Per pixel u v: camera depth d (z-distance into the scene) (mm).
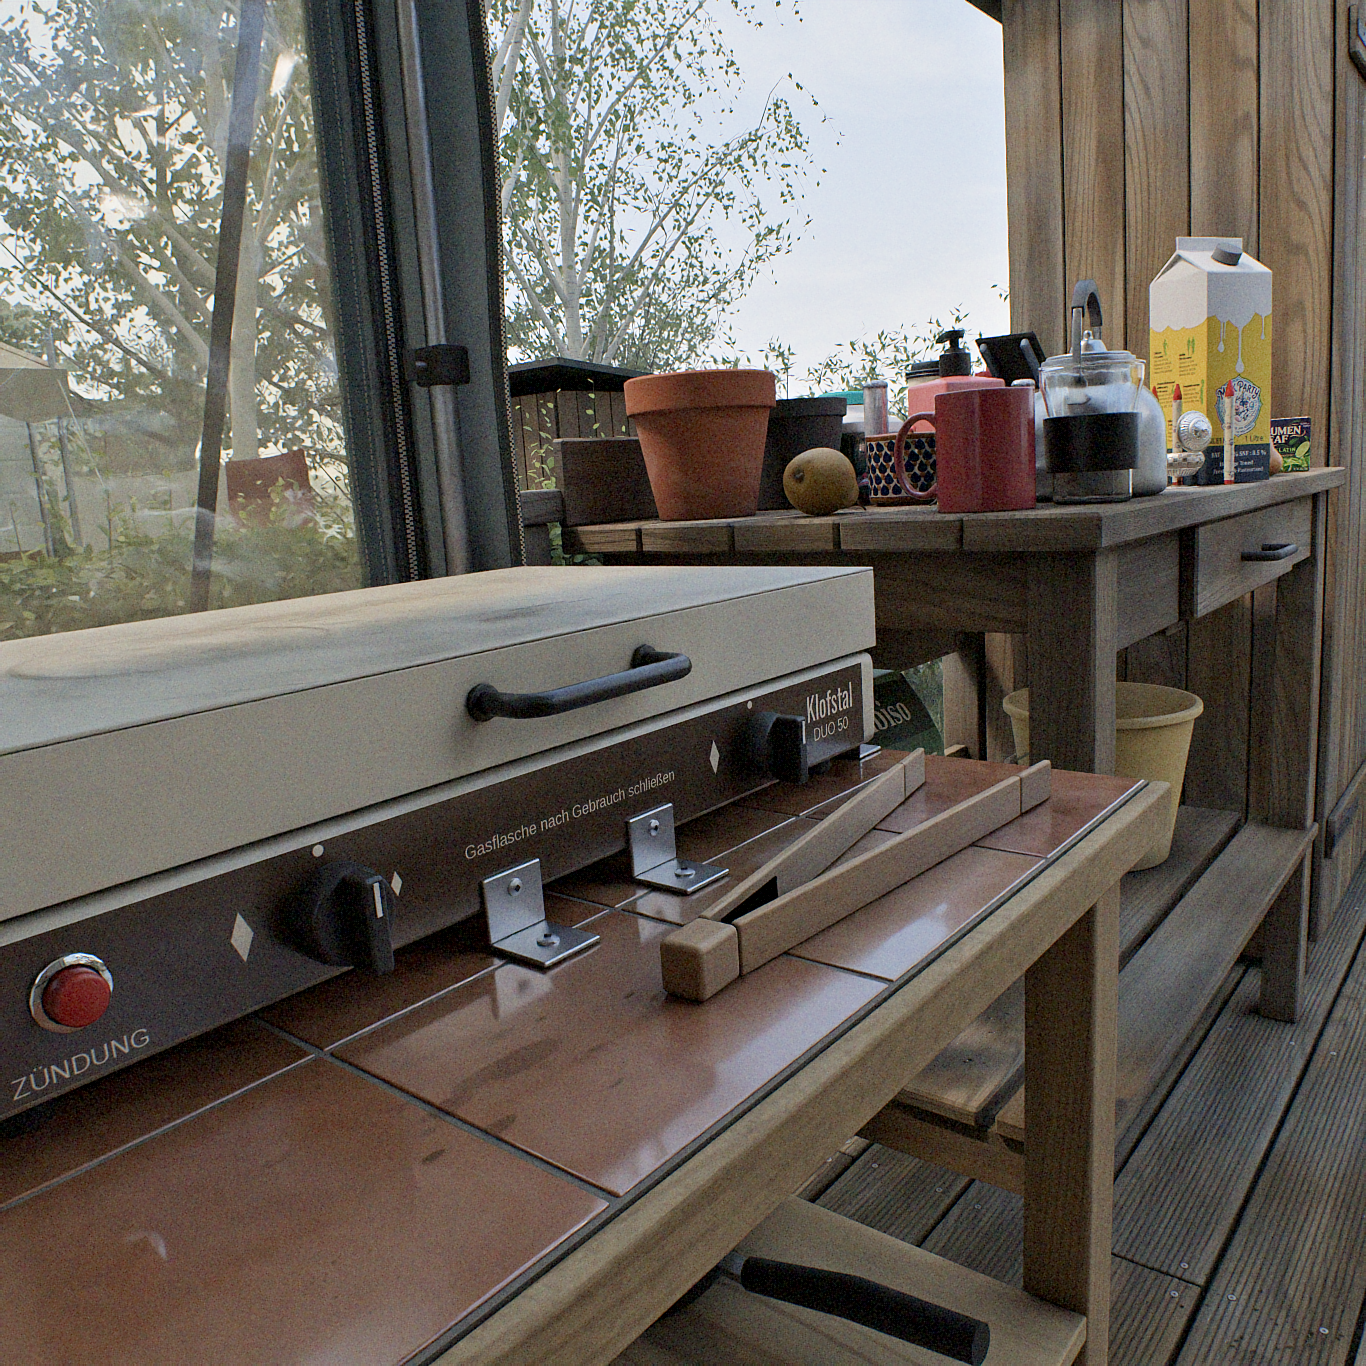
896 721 1330
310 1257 276
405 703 420
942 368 1193
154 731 345
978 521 847
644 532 1065
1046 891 483
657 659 512
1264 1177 1346
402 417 1005
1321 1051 1617
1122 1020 1133
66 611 3029
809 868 508
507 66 10140
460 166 969
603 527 1100
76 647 545
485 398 993
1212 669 1850
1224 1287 1171
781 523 964
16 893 316
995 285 6421
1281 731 1637
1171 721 1454
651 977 425
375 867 413
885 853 487
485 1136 328
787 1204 796
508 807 463
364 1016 407
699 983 398
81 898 336
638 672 472
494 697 438
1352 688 1919
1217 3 1655
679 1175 301
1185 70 1703
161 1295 264
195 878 360
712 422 1056
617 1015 396
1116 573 877
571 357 14792
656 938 461
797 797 645
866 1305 613
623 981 423
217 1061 380
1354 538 1831
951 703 1998
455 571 1020
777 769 582
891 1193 1376
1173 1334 1113
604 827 510
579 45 12525
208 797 361
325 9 916
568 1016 398
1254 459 1183
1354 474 1793
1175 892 1466
